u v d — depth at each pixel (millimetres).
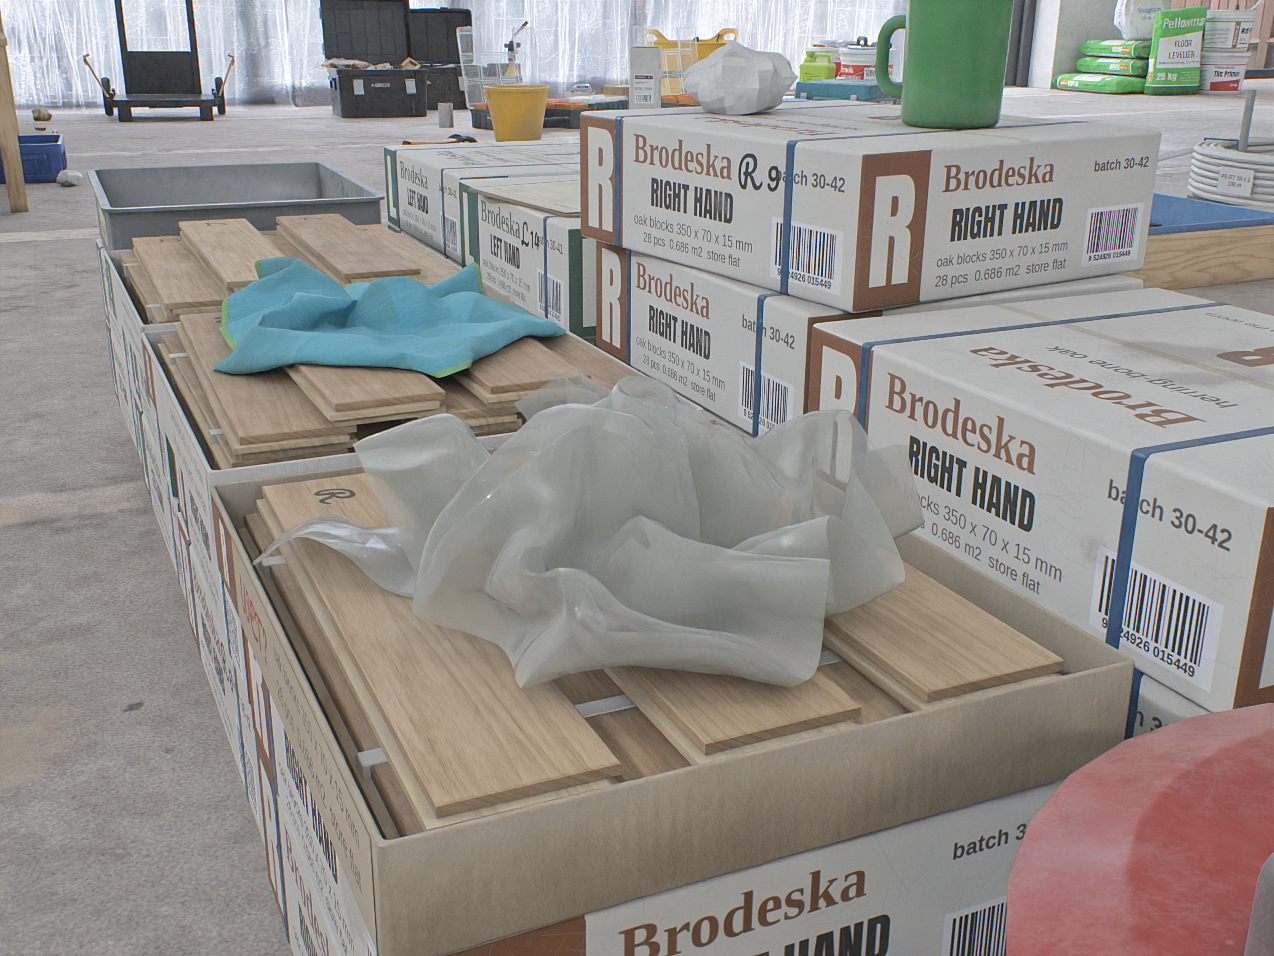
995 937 592
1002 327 884
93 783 1042
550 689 544
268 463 814
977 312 929
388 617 606
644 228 1121
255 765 871
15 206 3706
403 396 836
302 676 551
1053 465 699
